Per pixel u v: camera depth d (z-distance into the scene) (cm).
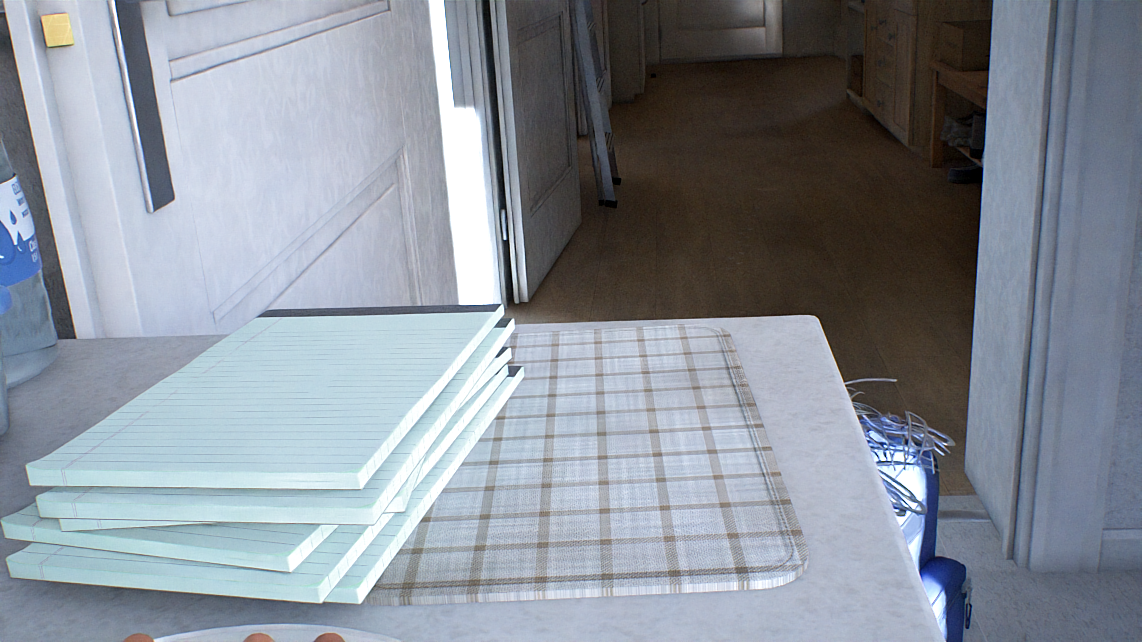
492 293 335.0
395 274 151.0
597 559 40.4
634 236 406.6
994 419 200.5
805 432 50.0
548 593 38.7
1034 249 173.3
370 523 37.2
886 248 372.3
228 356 51.3
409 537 42.7
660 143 574.0
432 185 186.0
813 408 52.3
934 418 246.9
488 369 53.1
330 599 38.8
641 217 432.2
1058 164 165.9
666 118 645.8
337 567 38.3
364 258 136.0
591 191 480.0
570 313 330.0
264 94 101.6
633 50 696.2
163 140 79.7
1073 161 164.2
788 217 418.3
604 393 54.7
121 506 38.9
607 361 58.7
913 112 489.3
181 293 83.0
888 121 534.8
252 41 100.1
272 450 39.8
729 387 54.4
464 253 212.9
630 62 698.9
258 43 101.5
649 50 889.1
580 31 425.6
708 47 886.6
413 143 160.7
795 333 61.8
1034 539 185.8
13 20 68.4
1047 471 181.3
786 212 425.5
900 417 145.5
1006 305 191.1
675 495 44.5
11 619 39.6
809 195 448.7
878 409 253.3
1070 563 186.7
